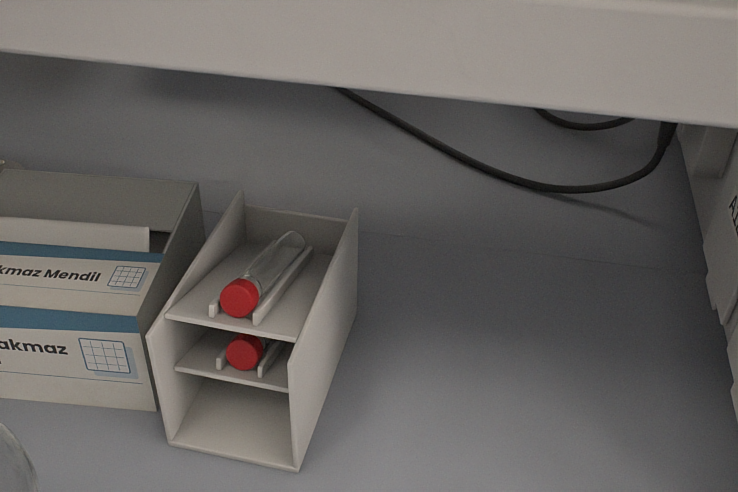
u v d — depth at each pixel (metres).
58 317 0.419
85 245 0.456
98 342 0.428
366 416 0.460
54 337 0.429
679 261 0.576
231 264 0.465
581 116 0.738
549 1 0.217
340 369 0.488
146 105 0.739
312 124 0.718
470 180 0.652
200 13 0.238
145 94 0.756
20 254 0.450
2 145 0.681
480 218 0.612
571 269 0.566
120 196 0.496
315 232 0.490
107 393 0.454
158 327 0.396
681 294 0.548
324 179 0.649
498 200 0.631
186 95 0.756
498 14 0.221
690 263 0.574
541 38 0.223
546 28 0.221
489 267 0.566
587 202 0.631
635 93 0.228
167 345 0.411
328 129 0.712
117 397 0.455
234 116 0.726
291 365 0.376
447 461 0.437
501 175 0.650
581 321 0.525
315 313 0.406
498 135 0.709
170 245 0.462
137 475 0.426
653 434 0.454
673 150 0.695
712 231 0.480
